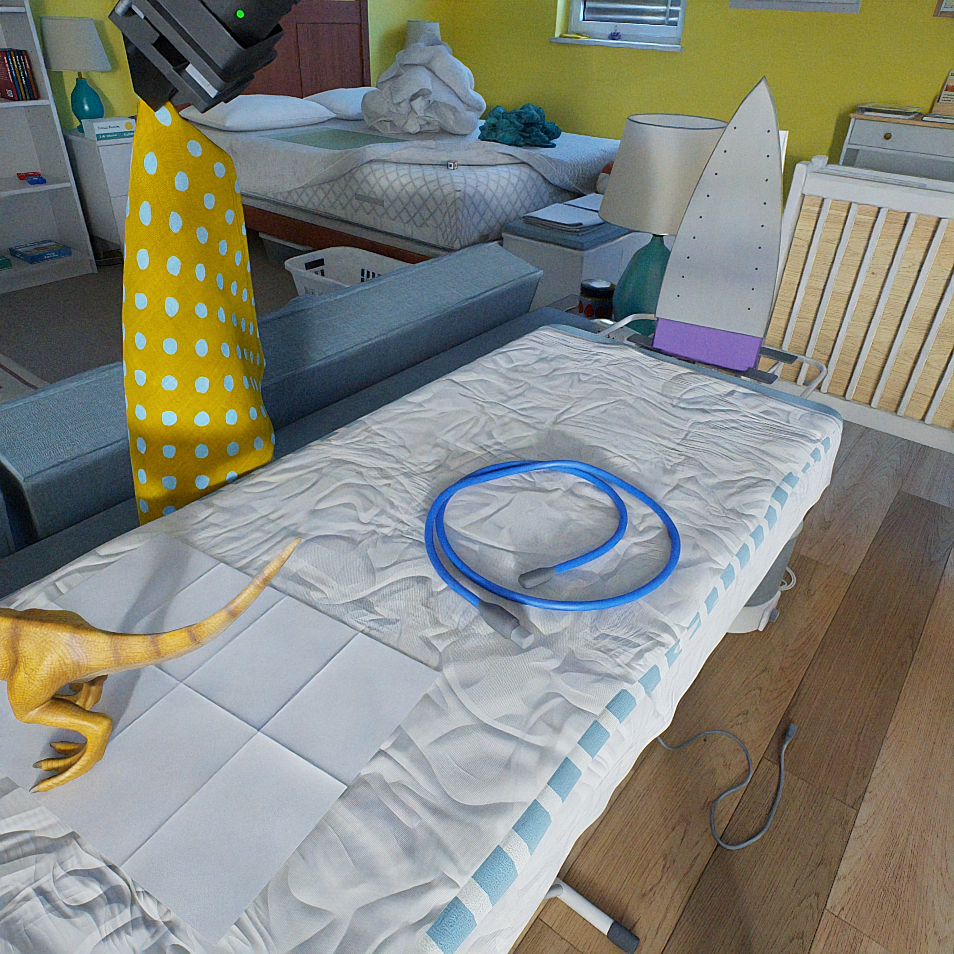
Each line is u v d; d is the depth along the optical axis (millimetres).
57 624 325
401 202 3065
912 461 2384
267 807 344
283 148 3391
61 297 3333
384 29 4863
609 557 510
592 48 4785
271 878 317
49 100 3199
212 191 524
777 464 620
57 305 3249
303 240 3504
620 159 1462
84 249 3586
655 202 1422
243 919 303
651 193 1420
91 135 3319
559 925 1146
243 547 504
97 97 3421
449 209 2913
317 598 464
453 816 344
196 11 404
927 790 1370
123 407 750
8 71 3067
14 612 332
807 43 4038
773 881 1216
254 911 305
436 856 327
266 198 3619
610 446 638
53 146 3348
